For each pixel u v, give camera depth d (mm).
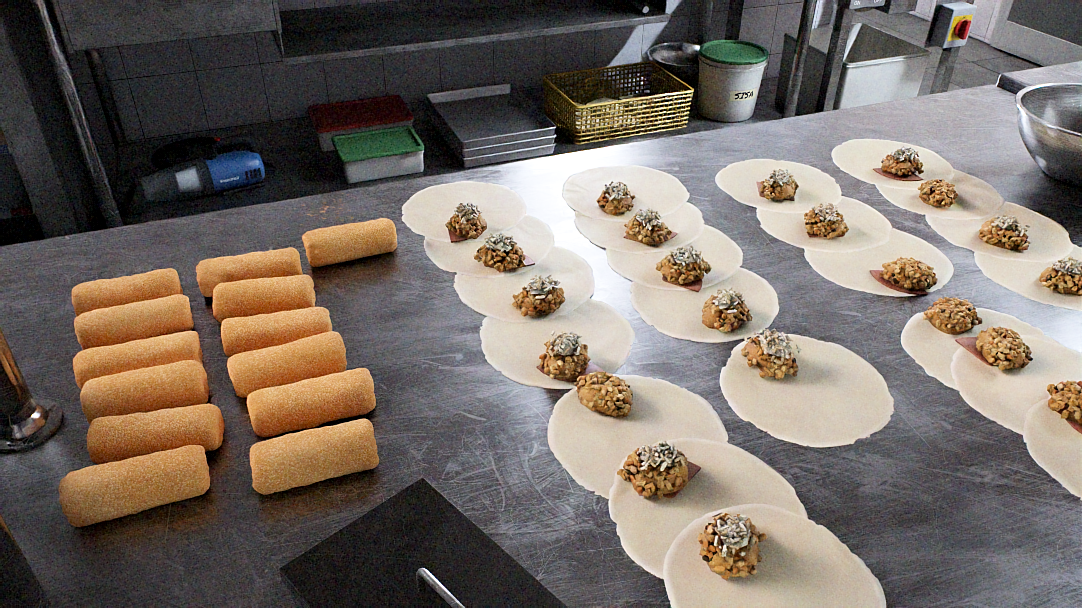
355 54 2146
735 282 897
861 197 1062
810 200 1050
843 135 1222
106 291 824
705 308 836
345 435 650
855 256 942
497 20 2362
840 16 2623
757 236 979
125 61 2537
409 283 893
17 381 677
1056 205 1047
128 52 2527
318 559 583
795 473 670
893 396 747
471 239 966
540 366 769
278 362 730
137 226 990
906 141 1205
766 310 854
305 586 564
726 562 580
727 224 1002
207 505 639
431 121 2742
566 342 756
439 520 612
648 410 729
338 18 2369
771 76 3466
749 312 851
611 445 693
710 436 703
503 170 1120
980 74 3819
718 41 2810
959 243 967
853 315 849
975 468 675
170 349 746
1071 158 1035
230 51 2632
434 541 596
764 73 3444
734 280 900
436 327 828
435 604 553
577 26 2331
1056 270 888
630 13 2427
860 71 2802
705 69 2721
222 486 655
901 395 748
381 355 791
